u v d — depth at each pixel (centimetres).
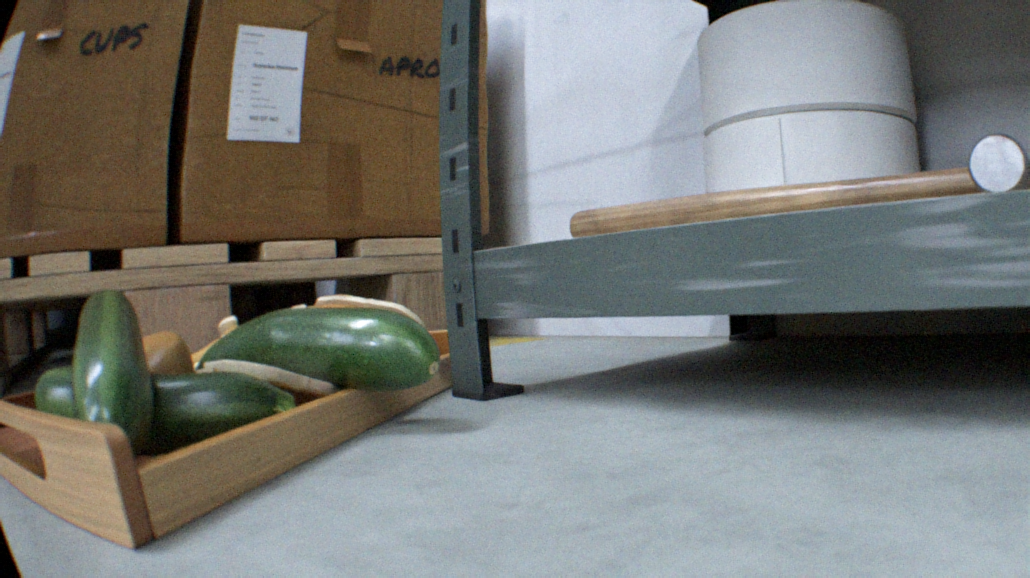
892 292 27.5
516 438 32.8
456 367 45.6
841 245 28.7
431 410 40.9
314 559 16.3
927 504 19.6
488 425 36.1
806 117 50.0
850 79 49.6
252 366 28.7
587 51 90.7
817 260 29.5
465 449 30.6
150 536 14.8
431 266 84.4
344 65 74.1
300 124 69.5
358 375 32.9
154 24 50.2
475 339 43.9
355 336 32.8
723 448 29.1
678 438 31.5
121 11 45.5
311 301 117.7
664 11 82.5
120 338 18.5
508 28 100.9
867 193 36.2
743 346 68.3
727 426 33.4
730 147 53.5
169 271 54.6
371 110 78.1
